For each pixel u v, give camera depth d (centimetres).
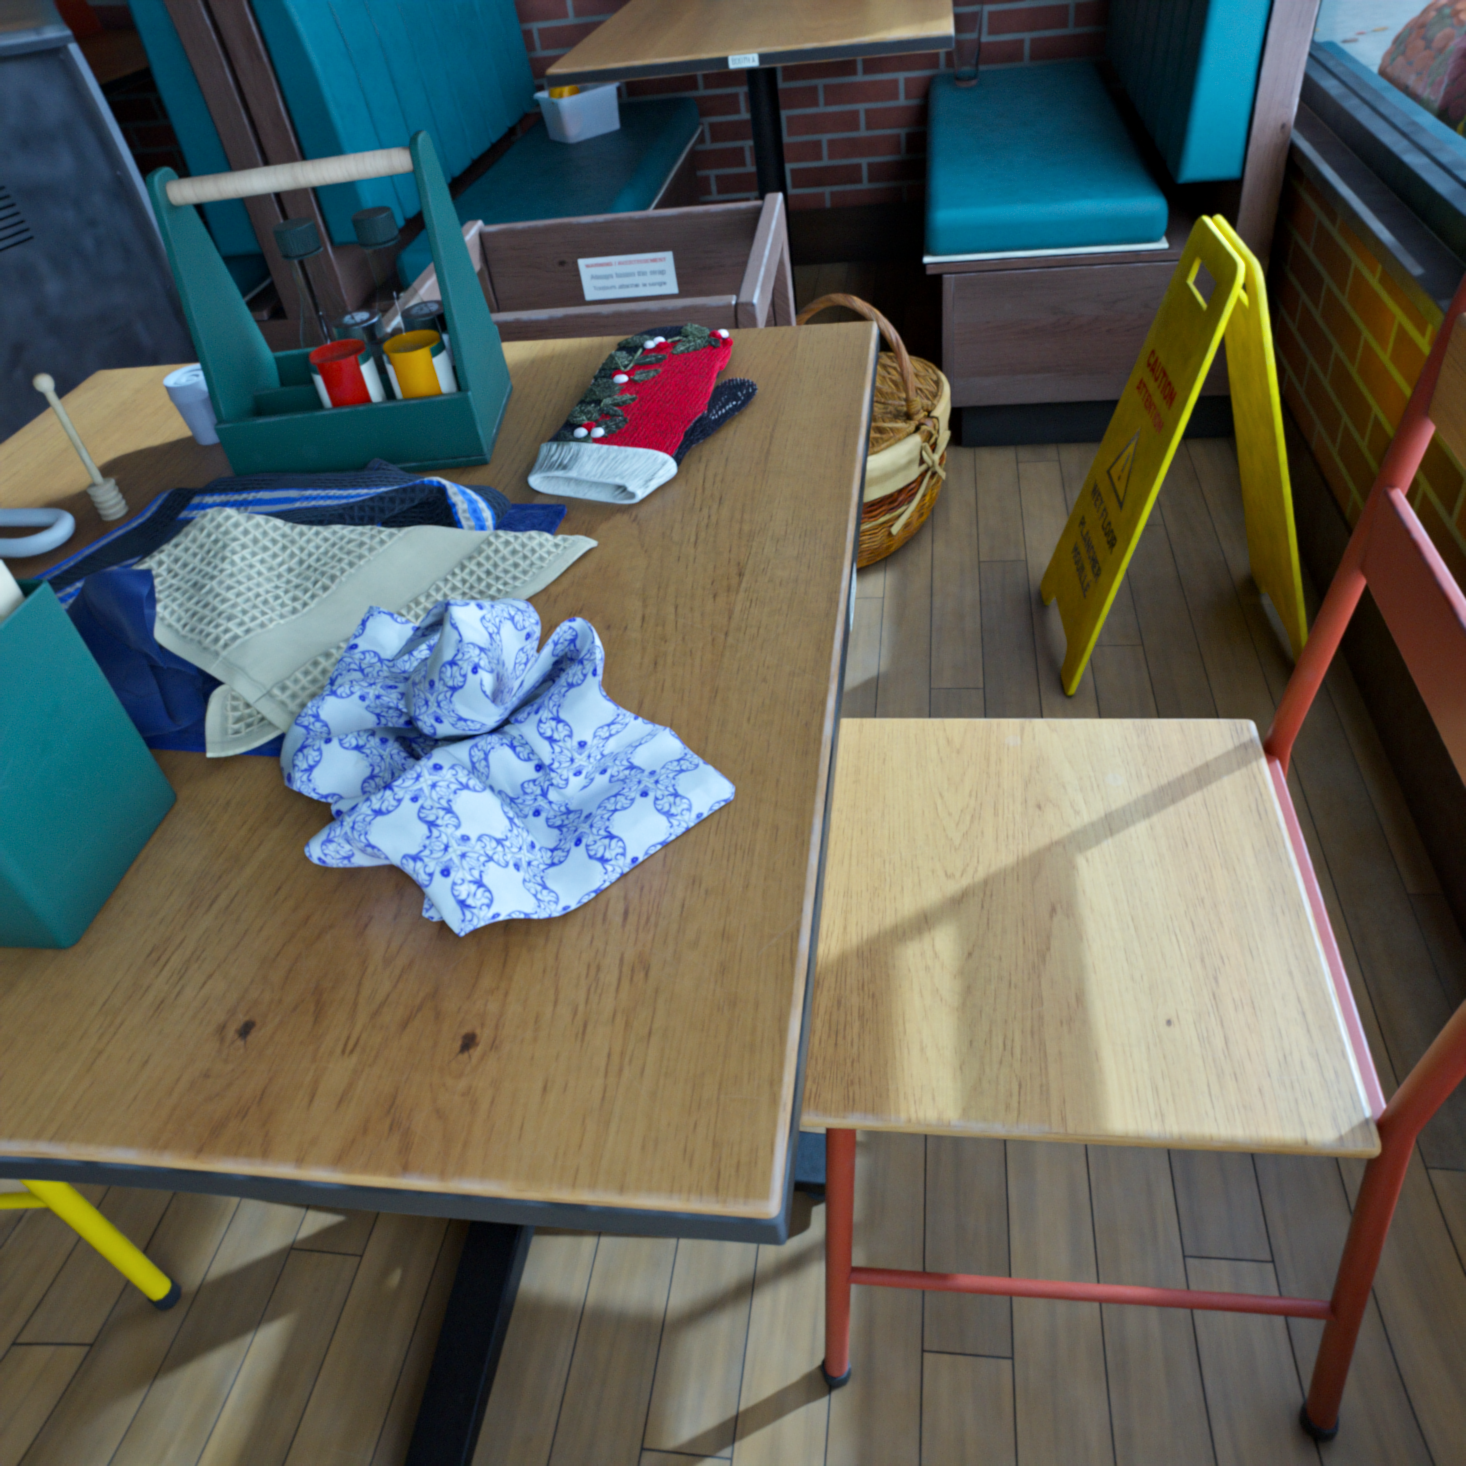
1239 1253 105.5
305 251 73.5
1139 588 186.4
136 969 48.7
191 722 59.9
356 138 206.9
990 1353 101.5
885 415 192.9
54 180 184.0
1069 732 95.5
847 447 77.6
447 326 76.9
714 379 84.6
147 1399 106.8
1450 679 65.4
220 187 74.0
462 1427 96.6
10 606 47.4
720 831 51.1
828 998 77.9
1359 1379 96.8
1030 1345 101.6
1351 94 184.1
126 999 47.5
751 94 209.8
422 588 66.7
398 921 49.2
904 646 181.6
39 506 85.2
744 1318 106.2
